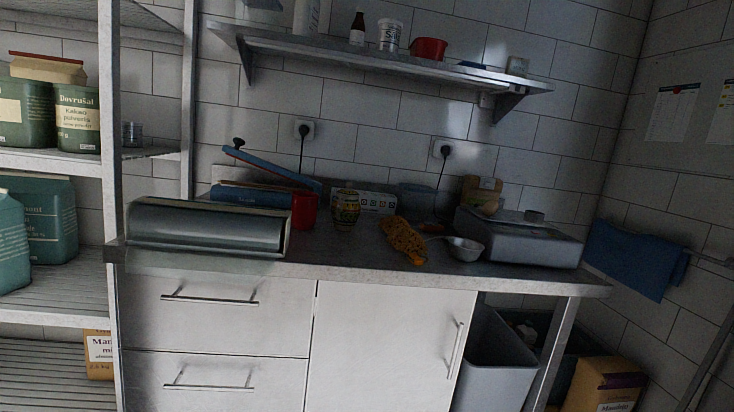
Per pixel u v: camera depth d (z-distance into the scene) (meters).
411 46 1.063
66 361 1.143
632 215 1.236
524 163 1.317
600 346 1.275
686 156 1.053
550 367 0.907
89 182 1.122
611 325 1.270
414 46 1.011
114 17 0.657
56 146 0.803
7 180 0.929
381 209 1.172
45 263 0.984
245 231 0.643
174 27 0.959
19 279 0.839
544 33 1.203
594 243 1.303
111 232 0.751
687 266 1.019
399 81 1.178
